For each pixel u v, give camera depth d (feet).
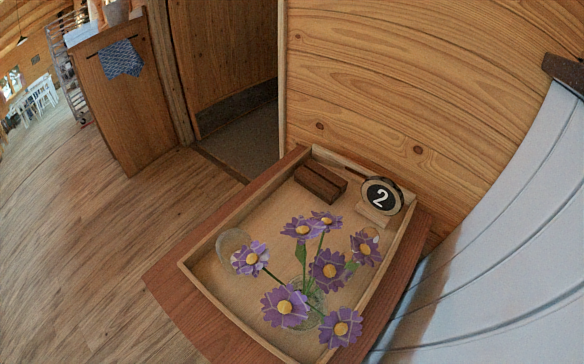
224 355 0.929
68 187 3.552
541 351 0.169
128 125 3.247
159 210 3.305
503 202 0.849
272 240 1.405
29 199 3.165
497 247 0.727
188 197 3.512
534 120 0.671
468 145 1.109
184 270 1.078
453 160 1.251
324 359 0.842
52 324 1.535
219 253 1.325
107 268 2.495
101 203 3.317
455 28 0.740
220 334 1.010
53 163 4.197
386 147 1.569
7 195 3.125
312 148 1.844
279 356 0.818
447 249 1.433
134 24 2.242
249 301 1.134
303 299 0.442
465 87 0.920
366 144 1.675
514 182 0.788
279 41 1.486
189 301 1.121
